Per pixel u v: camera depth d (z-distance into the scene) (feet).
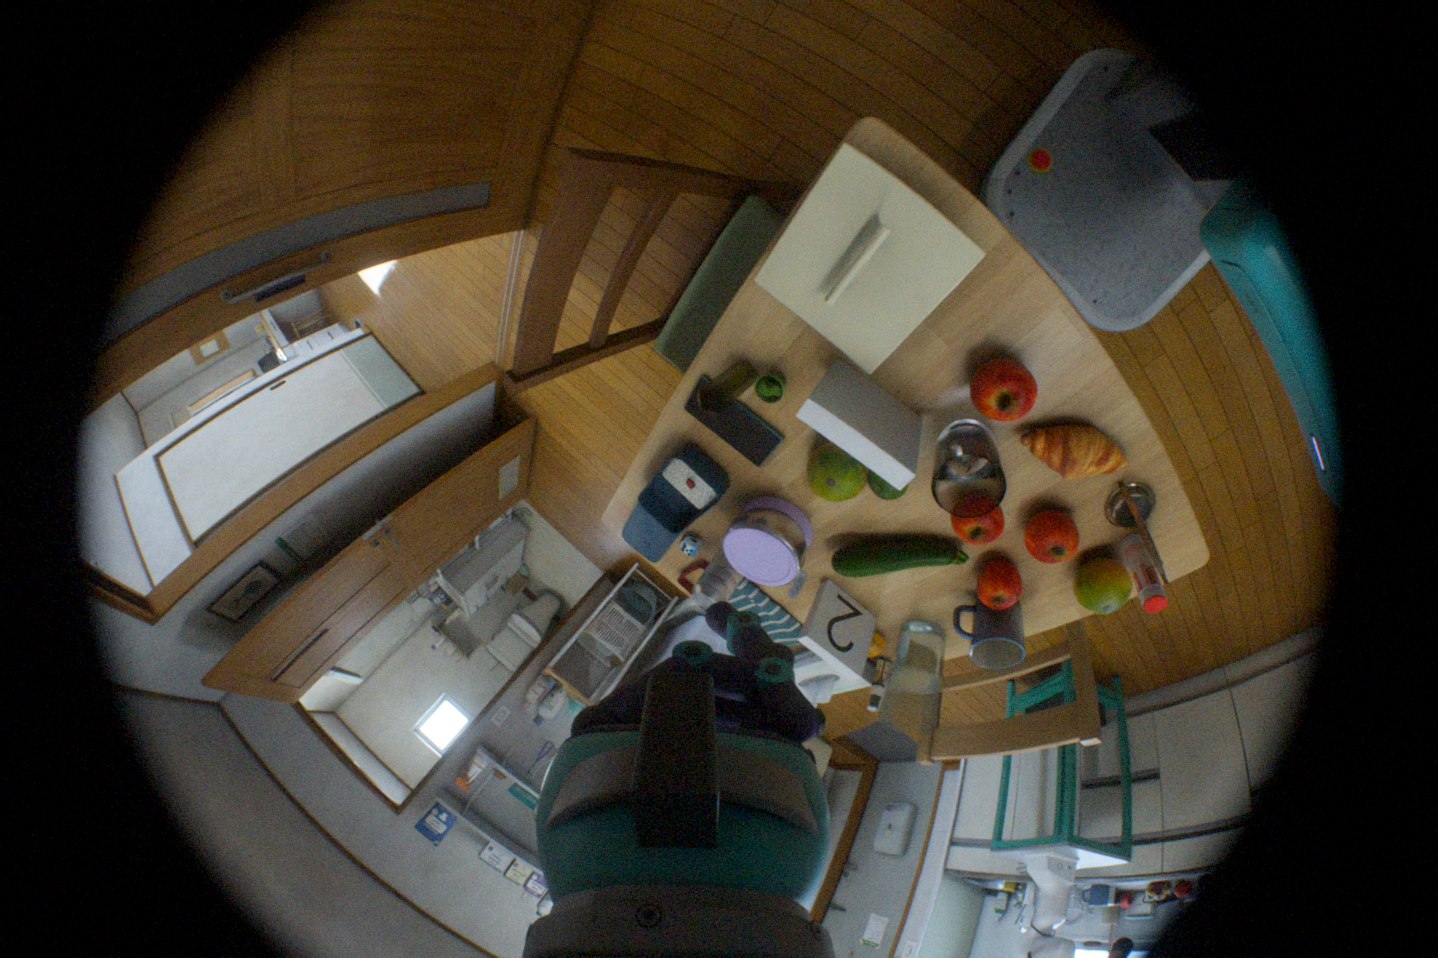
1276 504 1.706
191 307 1.460
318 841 3.292
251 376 8.530
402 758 8.792
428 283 6.019
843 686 2.488
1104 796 3.100
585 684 7.336
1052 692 3.959
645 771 0.179
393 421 4.956
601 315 2.188
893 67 1.871
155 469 4.044
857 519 1.835
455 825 4.836
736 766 0.227
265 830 2.480
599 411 5.782
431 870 4.194
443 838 4.610
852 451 1.180
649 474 2.398
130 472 3.581
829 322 1.127
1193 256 1.159
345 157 1.869
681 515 2.460
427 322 6.783
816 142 2.512
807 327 1.414
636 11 2.189
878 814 7.847
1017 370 0.991
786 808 0.211
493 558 9.043
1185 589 2.705
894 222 0.864
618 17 2.269
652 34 2.318
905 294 0.967
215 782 2.265
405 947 2.641
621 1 2.144
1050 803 3.705
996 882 4.017
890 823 7.084
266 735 3.827
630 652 7.122
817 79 2.164
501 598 12.995
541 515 9.006
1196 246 1.116
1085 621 3.673
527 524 9.839
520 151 3.276
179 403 6.489
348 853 3.615
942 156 2.151
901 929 4.635
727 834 0.191
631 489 2.584
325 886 2.573
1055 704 3.832
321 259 2.346
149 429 5.586
